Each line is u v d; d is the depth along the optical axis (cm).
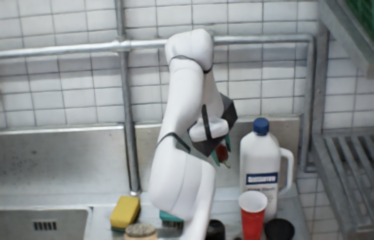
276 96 148.1
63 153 152.4
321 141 147.8
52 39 139.6
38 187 157.4
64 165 154.1
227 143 131.4
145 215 149.4
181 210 82.6
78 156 152.8
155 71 144.3
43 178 156.0
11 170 154.7
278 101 148.8
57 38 139.6
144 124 149.6
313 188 161.8
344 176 133.8
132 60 142.8
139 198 155.8
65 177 155.9
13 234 156.8
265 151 134.8
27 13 136.3
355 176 133.6
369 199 125.3
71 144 151.1
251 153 134.8
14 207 153.7
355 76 145.7
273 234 137.0
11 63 142.3
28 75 144.0
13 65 142.5
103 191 158.2
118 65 143.3
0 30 138.0
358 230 116.5
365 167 136.6
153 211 151.3
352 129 153.1
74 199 156.3
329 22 125.9
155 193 81.6
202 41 104.6
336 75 145.5
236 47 141.7
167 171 81.0
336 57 143.2
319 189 162.1
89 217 149.4
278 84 146.5
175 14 137.5
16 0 134.6
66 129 149.3
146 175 155.9
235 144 151.9
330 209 165.6
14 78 144.2
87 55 141.9
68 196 157.6
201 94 97.7
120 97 147.4
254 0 136.1
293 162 140.5
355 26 116.3
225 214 148.8
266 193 139.4
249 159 135.1
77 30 138.7
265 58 143.1
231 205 151.9
